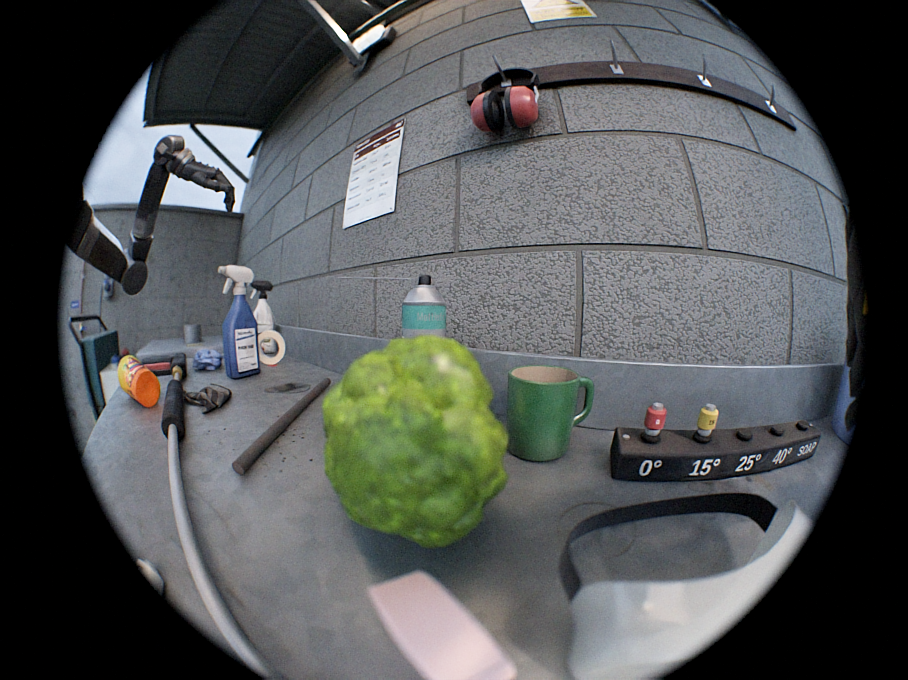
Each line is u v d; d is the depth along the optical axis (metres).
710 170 0.220
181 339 0.860
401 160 0.528
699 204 0.248
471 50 0.410
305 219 0.767
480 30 0.387
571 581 0.066
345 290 0.637
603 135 0.311
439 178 0.476
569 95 0.325
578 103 0.321
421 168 0.502
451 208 0.466
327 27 0.377
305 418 0.305
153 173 0.137
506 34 0.355
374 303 0.583
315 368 0.591
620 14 0.176
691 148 0.230
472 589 0.090
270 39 0.416
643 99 0.253
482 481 0.110
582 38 0.268
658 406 0.184
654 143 0.267
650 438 0.183
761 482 0.077
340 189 0.652
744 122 0.130
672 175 0.263
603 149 0.317
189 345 0.736
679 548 0.076
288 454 0.209
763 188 0.155
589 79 0.287
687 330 0.279
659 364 0.254
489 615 0.069
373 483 0.097
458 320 0.470
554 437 0.230
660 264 0.297
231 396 0.318
